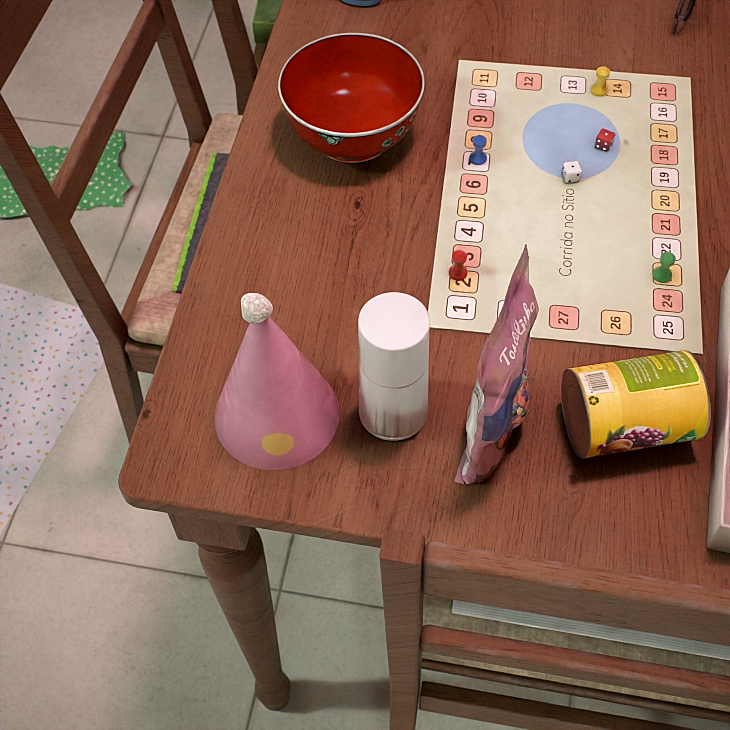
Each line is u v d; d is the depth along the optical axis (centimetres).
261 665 137.8
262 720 155.6
